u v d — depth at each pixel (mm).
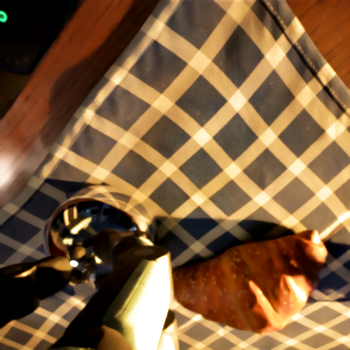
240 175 225
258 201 237
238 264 229
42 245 259
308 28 177
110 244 164
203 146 213
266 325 227
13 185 230
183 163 220
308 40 178
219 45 180
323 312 305
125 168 222
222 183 228
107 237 176
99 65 187
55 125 206
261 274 223
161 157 217
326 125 205
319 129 206
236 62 185
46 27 615
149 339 84
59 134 210
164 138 210
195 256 266
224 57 184
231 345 333
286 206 239
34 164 221
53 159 217
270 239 256
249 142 212
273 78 189
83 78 191
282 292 222
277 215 244
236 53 182
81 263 205
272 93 194
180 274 260
